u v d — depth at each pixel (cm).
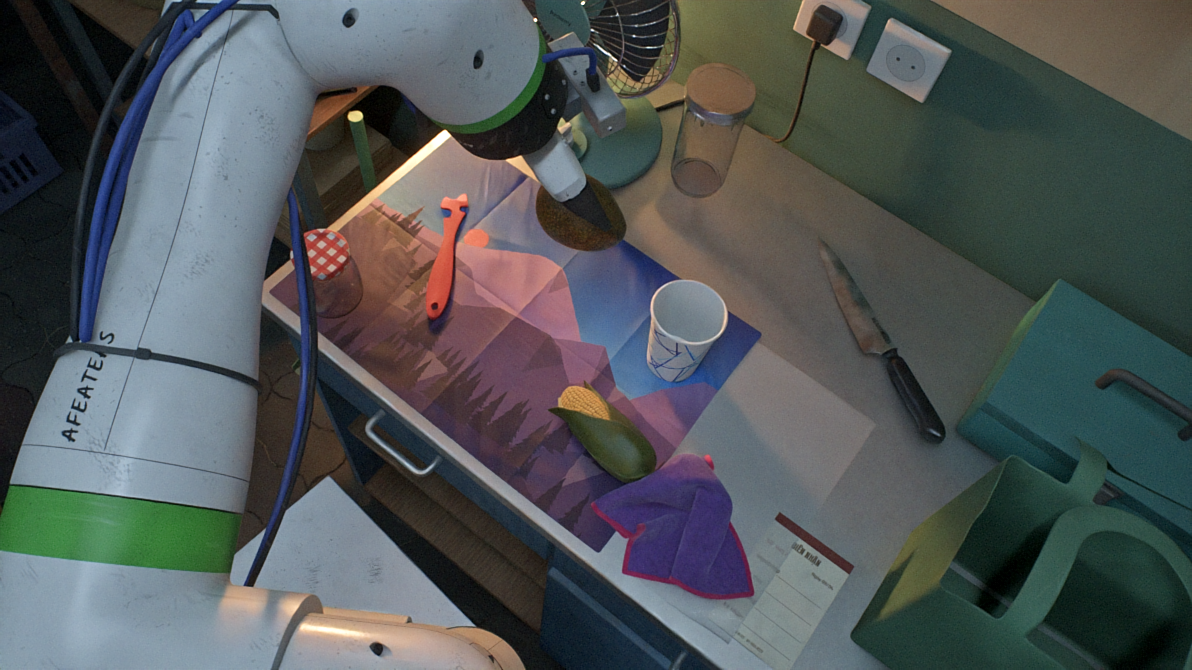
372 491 174.7
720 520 99.0
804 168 129.3
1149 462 100.4
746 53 127.1
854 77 118.2
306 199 169.3
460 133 64.9
